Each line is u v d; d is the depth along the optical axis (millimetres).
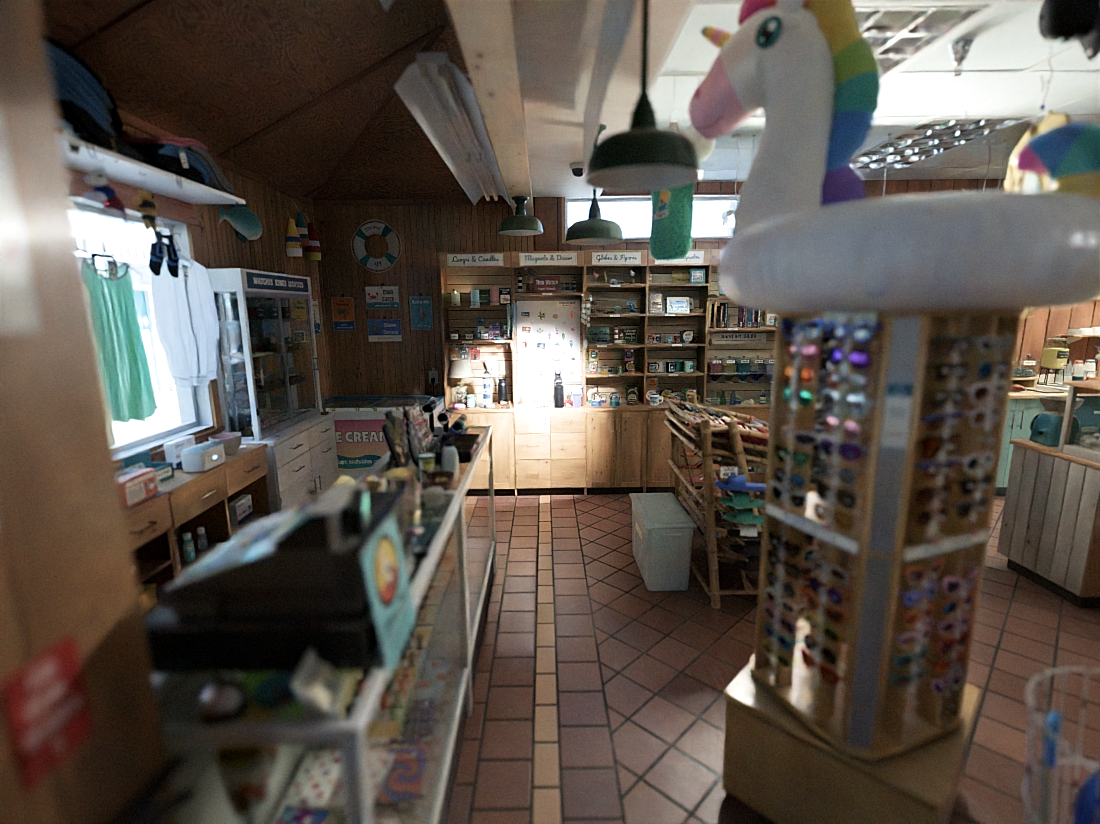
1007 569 3441
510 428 4721
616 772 1976
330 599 1044
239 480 3056
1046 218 1075
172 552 2512
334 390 5068
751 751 1772
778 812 1735
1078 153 1230
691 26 2112
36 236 681
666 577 3207
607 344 4803
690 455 3738
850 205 1231
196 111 2853
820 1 1516
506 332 4907
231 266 3507
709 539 2955
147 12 2131
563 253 4586
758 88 1628
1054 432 3170
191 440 2935
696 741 2110
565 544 3881
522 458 4773
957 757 1531
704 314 4696
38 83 686
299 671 951
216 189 2894
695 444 3124
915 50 2358
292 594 1042
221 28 2409
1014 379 4806
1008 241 1077
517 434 4734
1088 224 1081
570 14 1801
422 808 1564
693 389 4978
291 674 1033
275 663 1042
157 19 2200
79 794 733
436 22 3161
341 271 4862
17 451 653
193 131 2999
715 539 2955
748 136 3493
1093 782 1220
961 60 2262
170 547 2499
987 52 2372
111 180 2501
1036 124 2060
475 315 4933
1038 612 2960
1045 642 2698
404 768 1672
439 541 1655
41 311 686
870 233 1167
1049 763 1327
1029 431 4599
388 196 4690
